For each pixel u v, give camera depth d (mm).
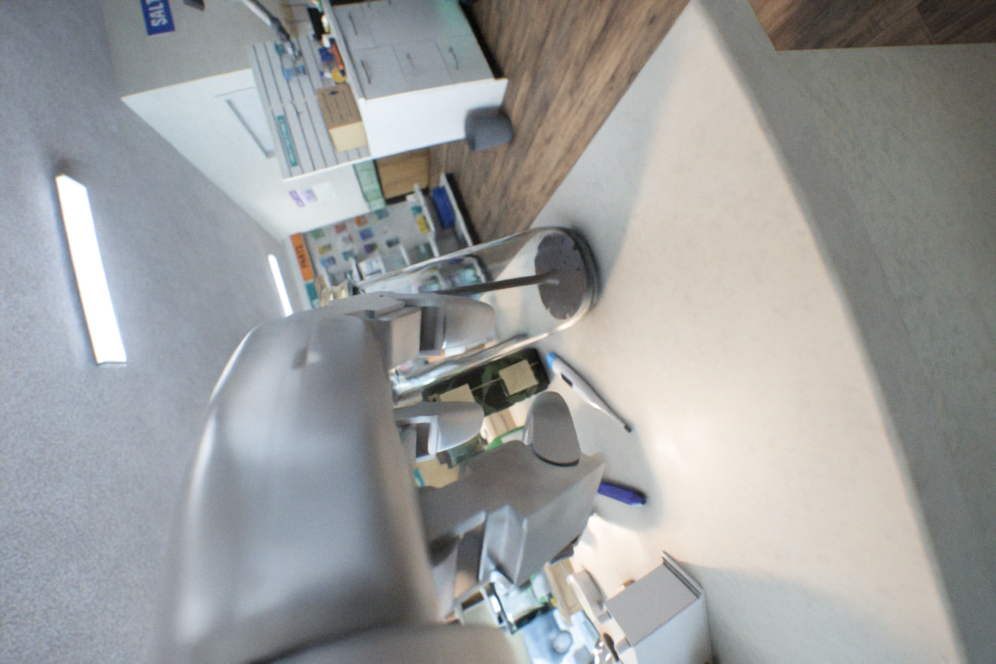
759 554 162
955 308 151
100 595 1131
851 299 94
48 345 1285
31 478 1061
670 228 151
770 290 116
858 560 112
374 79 1611
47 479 1111
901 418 93
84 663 991
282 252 5372
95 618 1082
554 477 79
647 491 260
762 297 120
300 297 3462
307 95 1986
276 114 1927
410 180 4603
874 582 108
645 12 914
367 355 71
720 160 116
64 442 1220
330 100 1714
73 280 1501
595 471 84
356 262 3607
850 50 163
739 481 161
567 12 1196
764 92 99
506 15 1566
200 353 2371
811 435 118
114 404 1515
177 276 2387
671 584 243
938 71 189
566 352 321
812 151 101
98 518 1241
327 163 1956
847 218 100
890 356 95
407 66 1662
